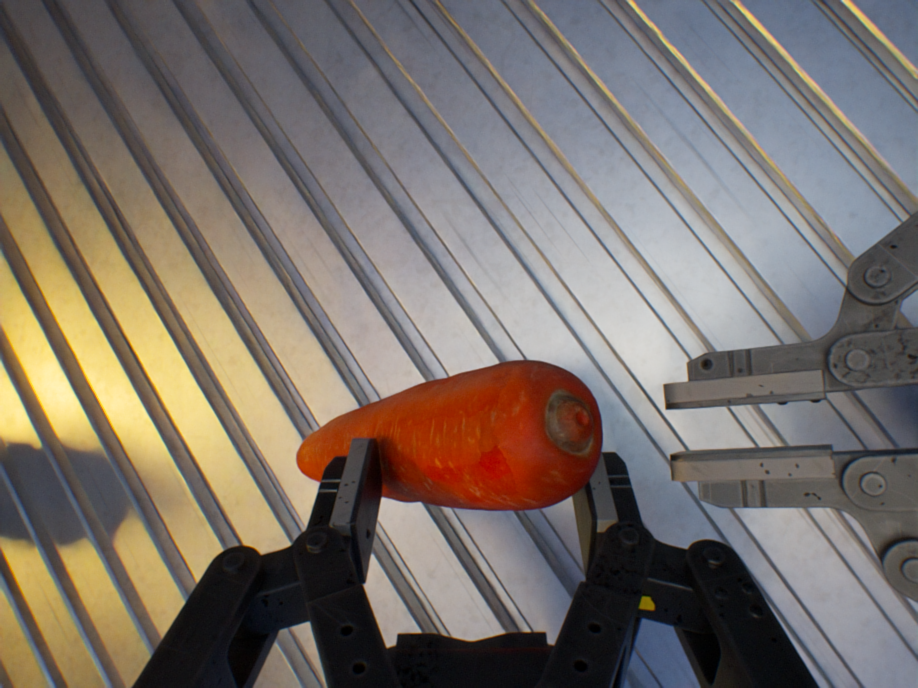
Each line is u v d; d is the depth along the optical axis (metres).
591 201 0.298
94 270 0.348
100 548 0.337
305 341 0.315
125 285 0.343
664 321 0.288
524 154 0.296
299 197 0.322
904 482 0.139
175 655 0.131
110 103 0.363
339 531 0.164
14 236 0.364
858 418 0.266
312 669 0.315
